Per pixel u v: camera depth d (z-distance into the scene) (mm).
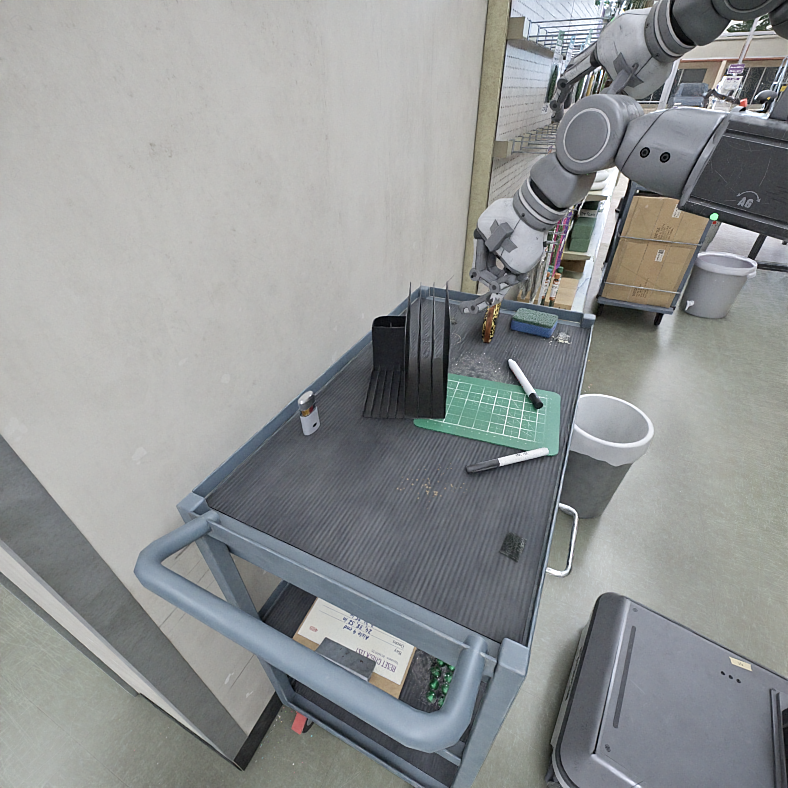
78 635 806
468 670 369
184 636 677
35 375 388
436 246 1280
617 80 459
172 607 634
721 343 2658
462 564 489
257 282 619
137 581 560
